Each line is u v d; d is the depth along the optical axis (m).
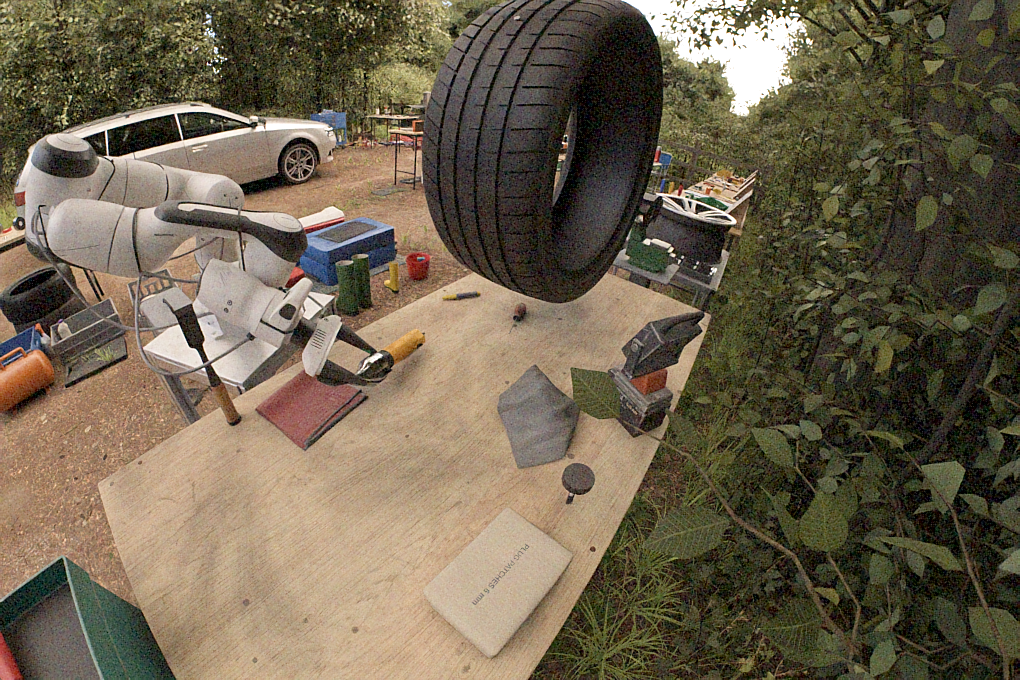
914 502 0.930
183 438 0.535
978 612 0.225
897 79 1.376
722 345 2.393
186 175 0.609
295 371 0.716
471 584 0.385
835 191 1.027
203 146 3.619
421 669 0.345
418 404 0.690
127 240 0.386
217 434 0.558
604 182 1.031
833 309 0.725
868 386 1.096
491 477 0.581
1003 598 0.235
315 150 5.167
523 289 0.720
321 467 0.549
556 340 0.909
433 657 0.359
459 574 0.393
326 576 0.415
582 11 0.441
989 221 0.628
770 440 0.475
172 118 3.244
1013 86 0.362
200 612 0.333
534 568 0.409
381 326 0.877
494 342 0.875
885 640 0.265
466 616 0.355
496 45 0.468
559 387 0.772
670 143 6.866
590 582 1.130
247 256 0.547
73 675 0.183
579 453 0.638
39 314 1.554
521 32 0.461
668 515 0.359
